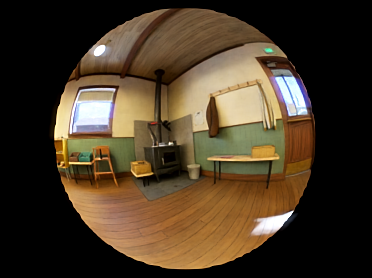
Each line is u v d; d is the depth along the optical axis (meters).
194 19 0.423
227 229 0.397
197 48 1.333
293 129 0.636
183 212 0.751
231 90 1.358
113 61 1.088
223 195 0.983
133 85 2.018
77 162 0.718
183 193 1.190
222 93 1.500
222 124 1.568
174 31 0.786
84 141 1.095
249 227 0.305
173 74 2.339
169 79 2.577
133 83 2.013
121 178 1.637
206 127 1.822
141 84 2.189
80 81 0.672
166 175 2.036
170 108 2.706
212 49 1.317
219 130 1.615
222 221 0.521
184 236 0.402
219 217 0.589
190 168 1.716
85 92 1.005
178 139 2.399
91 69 0.777
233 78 1.298
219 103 1.582
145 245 0.233
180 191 1.257
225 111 1.508
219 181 1.457
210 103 1.579
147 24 0.408
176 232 0.452
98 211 0.377
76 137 0.896
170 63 1.837
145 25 0.420
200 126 1.930
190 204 0.899
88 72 0.775
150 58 1.509
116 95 1.690
